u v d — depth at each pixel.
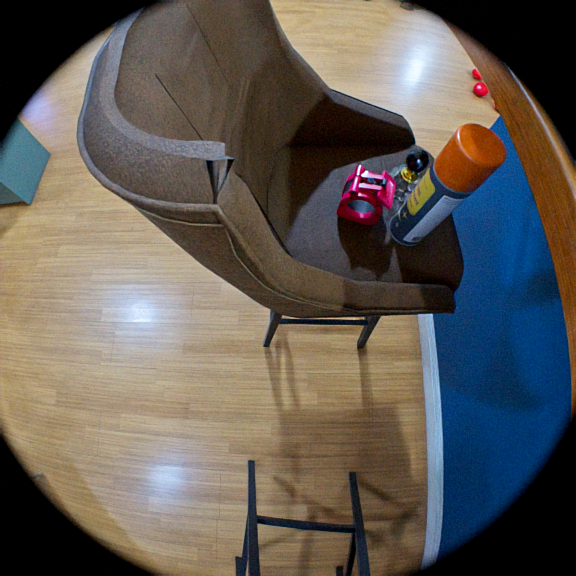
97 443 1.027
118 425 1.049
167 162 0.122
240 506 0.966
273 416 1.061
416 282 0.457
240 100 0.363
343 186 0.505
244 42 0.341
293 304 0.298
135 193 0.128
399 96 1.547
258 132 0.432
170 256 1.256
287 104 0.461
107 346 1.141
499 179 0.688
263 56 0.374
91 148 0.135
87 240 1.287
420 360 1.116
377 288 0.378
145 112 0.162
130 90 0.157
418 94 1.556
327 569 0.889
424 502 0.957
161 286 1.216
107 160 0.131
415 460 1.005
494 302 0.721
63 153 1.457
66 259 1.260
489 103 1.555
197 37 0.255
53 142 1.489
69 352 1.133
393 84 1.579
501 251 0.694
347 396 1.080
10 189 1.197
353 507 0.771
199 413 1.065
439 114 1.508
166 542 0.919
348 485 0.985
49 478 0.973
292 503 0.969
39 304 1.196
